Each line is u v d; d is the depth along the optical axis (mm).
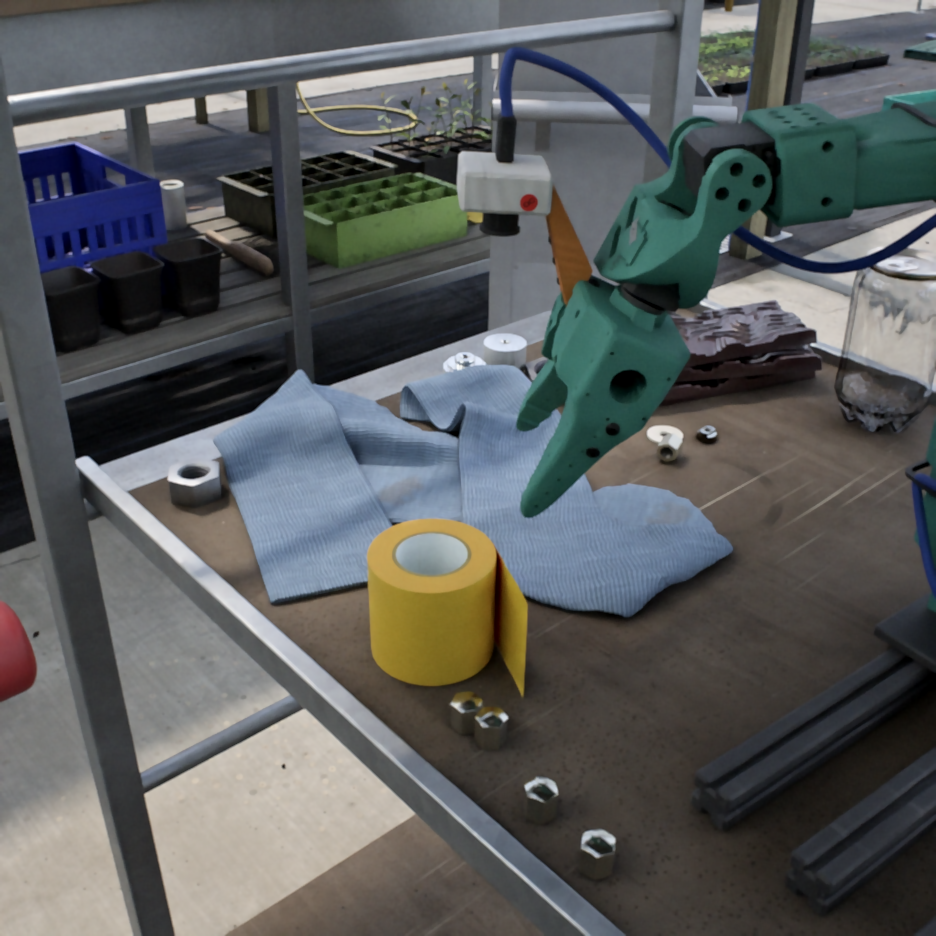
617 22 827
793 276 3009
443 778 458
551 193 425
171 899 1228
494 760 482
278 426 693
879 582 600
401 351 2535
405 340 2589
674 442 708
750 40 6269
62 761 1409
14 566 1782
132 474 689
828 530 644
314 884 1021
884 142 396
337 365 2465
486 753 485
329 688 505
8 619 293
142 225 2072
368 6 1961
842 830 422
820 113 408
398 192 2497
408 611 502
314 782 1388
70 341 1913
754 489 684
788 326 817
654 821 452
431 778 458
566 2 1437
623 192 1555
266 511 648
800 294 2891
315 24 1904
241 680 1553
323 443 692
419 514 647
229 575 598
